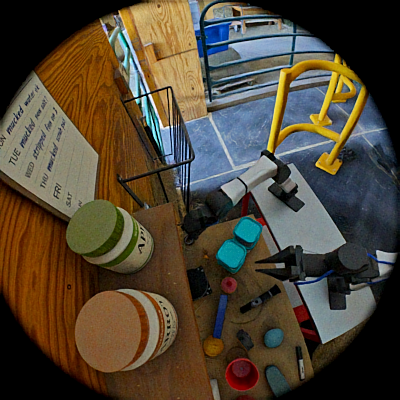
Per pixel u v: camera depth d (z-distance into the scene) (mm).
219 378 592
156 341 191
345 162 1878
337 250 346
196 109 2579
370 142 1941
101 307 188
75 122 402
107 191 479
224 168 2148
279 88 1204
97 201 264
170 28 1679
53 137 290
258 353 611
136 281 322
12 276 175
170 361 251
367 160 1833
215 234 872
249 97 2630
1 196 188
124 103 873
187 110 2563
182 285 305
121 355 161
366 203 1612
